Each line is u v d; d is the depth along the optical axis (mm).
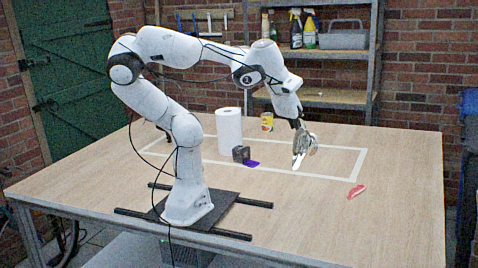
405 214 1515
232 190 1769
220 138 2094
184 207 1496
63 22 3004
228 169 1966
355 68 3131
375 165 1906
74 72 3156
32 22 2783
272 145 2209
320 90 3232
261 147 2193
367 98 2810
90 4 3224
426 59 2890
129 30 3630
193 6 3541
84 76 3250
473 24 2684
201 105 3894
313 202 1634
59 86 3045
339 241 1389
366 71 3108
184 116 1446
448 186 3152
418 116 3057
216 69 3673
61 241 2871
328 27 3106
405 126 3127
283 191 1732
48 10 2886
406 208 1552
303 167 1934
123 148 2309
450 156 3062
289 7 3179
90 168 2083
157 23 3684
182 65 1284
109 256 2492
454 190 3143
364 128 2356
